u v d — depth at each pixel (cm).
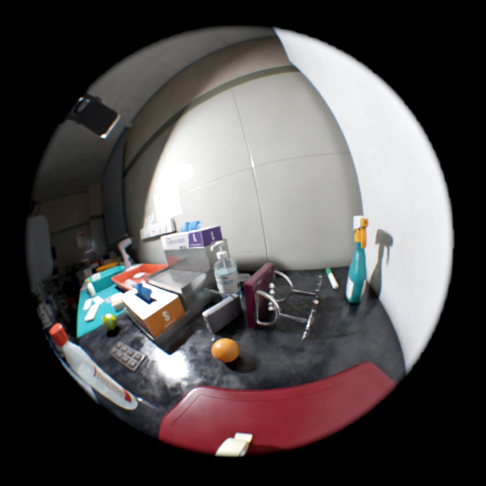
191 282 36.3
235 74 37.6
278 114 40.2
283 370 14.8
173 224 80.2
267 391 10.1
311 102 31.2
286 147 44.0
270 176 50.2
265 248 58.4
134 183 99.2
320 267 49.4
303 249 51.3
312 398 6.4
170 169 73.0
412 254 8.8
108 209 151.1
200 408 7.2
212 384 13.5
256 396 9.5
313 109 32.5
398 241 13.9
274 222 54.2
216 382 14.0
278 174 48.6
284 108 37.9
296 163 44.4
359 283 22.5
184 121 60.4
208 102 50.5
